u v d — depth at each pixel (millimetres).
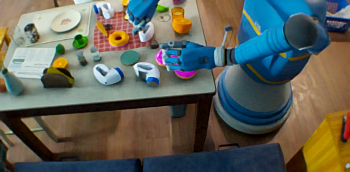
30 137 1584
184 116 2062
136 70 1307
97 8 1578
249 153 1431
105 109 1360
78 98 1287
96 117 2074
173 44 1198
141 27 1308
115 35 1466
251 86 1702
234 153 1438
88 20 1587
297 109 2062
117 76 1291
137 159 1455
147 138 1971
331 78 2220
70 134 1996
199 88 1300
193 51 1178
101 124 2040
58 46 1401
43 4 2905
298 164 1548
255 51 962
